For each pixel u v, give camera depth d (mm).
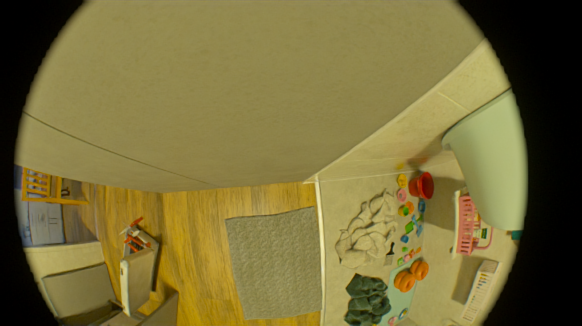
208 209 814
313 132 188
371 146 255
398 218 781
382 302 681
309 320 691
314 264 753
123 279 406
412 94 91
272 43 62
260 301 719
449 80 51
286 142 218
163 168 274
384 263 737
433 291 475
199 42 54
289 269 751
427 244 692
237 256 767
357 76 86
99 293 484
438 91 73
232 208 814
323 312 694
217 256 772
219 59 69
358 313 630
